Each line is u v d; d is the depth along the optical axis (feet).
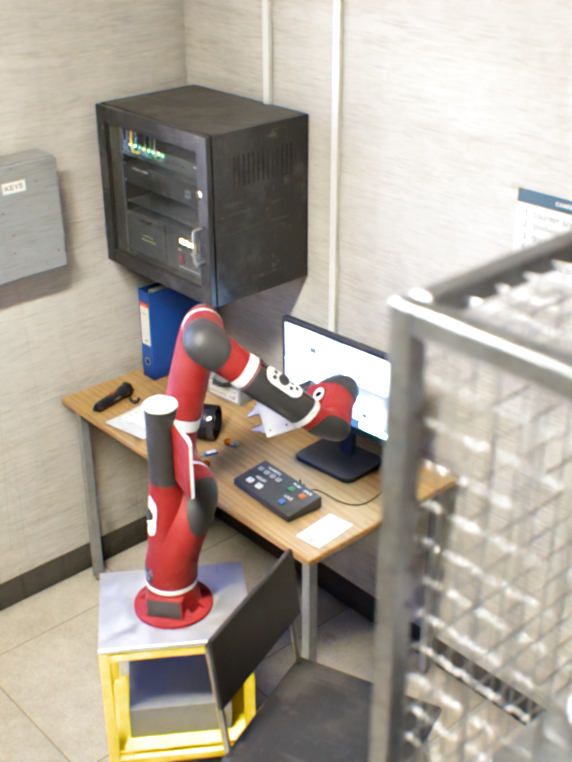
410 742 8.593
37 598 12.531
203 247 10.080
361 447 10.758
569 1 7.834
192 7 11.051
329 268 10.669
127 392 11.645
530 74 8.279
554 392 3.173
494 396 3.421
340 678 9.236
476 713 10.880
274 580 8.724
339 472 10.266
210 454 10.630
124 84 11.003
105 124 10.682
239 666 8.366
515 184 8.715
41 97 10.430
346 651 11.700
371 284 10.365
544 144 8.386
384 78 9.405
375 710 4.406
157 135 10.061
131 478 12.986
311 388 9.366
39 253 10.596
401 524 3.919
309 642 9.730
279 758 8.457
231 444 10.767
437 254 9.598
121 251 11.234
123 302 11.973
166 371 12.134
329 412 8.894
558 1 7.901
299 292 11.223
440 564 3.879
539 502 9.629
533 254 3.925
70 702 11.056
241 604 8.321
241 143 9.822
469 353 3.379
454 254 9.447
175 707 9.556
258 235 10.364
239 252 10.275
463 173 9.082
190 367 9.106
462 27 8.614
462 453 10.168
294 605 9.093
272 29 10.266
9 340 11.149
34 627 12.083
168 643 8.985
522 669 10.501
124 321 12.076
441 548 3.846
